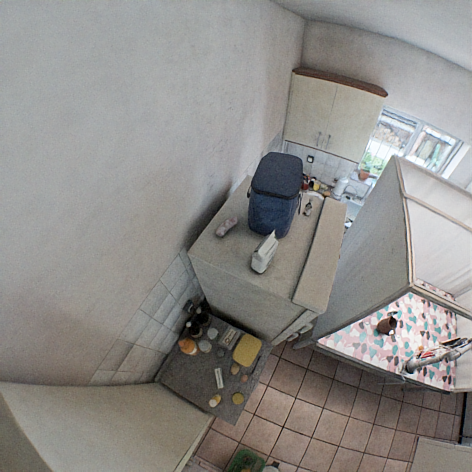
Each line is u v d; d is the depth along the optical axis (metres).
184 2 0.329
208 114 0.677
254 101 0.965
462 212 1.019
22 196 0.252
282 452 1.387
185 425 0.710
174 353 1.201
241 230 0.883
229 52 0.595
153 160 0.541
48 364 0.379
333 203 0.949
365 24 0.741
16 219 0.253
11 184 0.226
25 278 0.296
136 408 0.615
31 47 0.151
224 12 0.456
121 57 0.301
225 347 1.239
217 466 1.314
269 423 1.575
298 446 1.412
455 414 1.258
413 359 1.238
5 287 0.255
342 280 1.338
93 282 0.488
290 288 0.721
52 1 0.128
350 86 1.167
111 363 0.655
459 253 1.229
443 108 1.040
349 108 1.300
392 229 0.817
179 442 0.533
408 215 0.736
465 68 0.705
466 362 1.028
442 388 1.035
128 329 0.708
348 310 0.965
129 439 0.396
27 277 0.300
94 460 0.243
